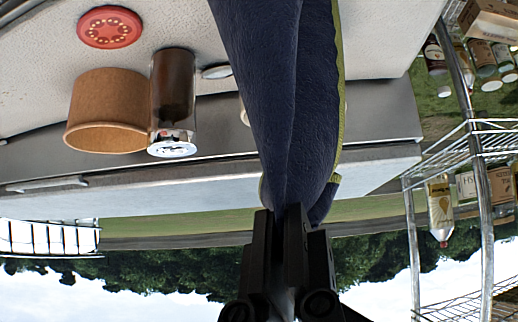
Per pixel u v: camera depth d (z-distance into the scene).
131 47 0.306
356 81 0.445
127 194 0.495
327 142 0.153
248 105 0.132
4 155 0.481
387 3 0.265
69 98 0.389
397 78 0.441
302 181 0.140
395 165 0.436
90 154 0.459
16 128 0.442
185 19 0.277
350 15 0.287
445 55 0.483
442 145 3.164
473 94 2.654
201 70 0.376
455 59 0.468
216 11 0.138
